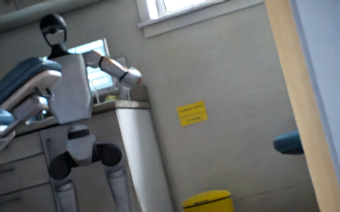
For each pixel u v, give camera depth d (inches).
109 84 158.89
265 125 157.04
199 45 160.87
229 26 159.30
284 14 43.04
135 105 153.03
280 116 156.30
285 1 43.04
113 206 142.35
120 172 134.91
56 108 133.26
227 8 159.00
